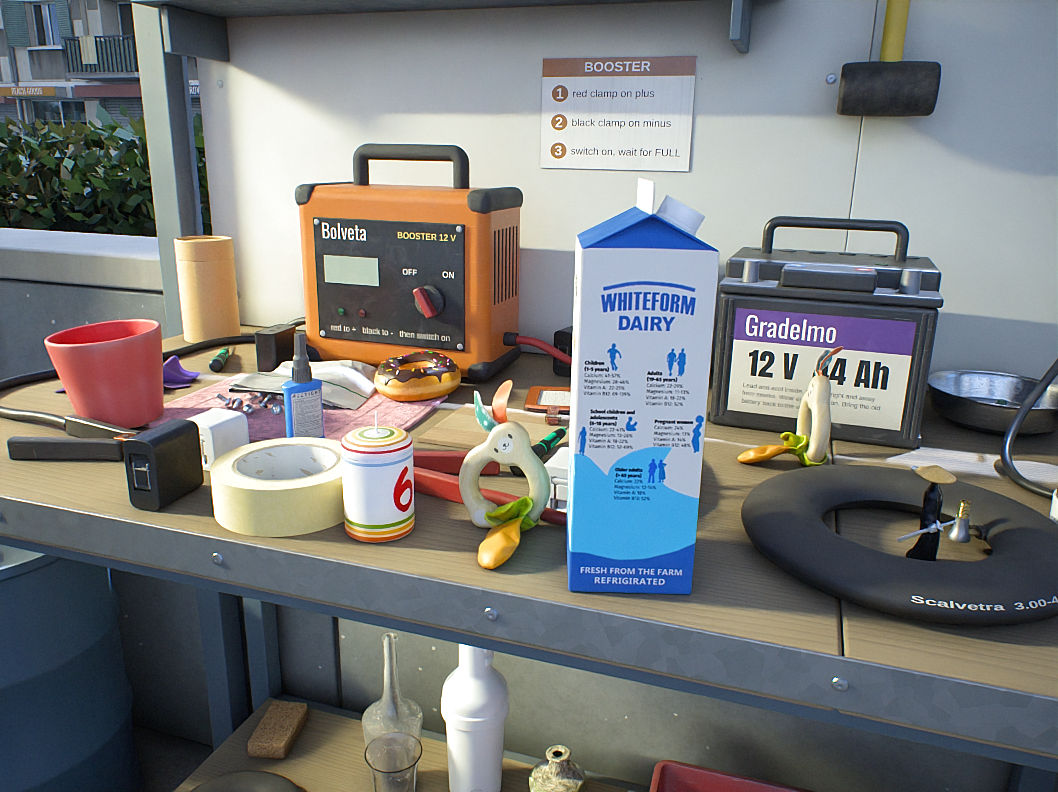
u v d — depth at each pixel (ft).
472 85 3.640
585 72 3.465
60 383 3.259
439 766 4.370
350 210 3.278
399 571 1.853
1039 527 1.915
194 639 5.273
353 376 3.178
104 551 2.132
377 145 3.374
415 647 4.711
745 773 4.236
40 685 4.193
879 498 2.173
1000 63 2.995
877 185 3.230
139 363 2.658
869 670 1.552
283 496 1.983
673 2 3.290
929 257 3.239
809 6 3.142
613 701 4.378
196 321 3.915
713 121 3.361
